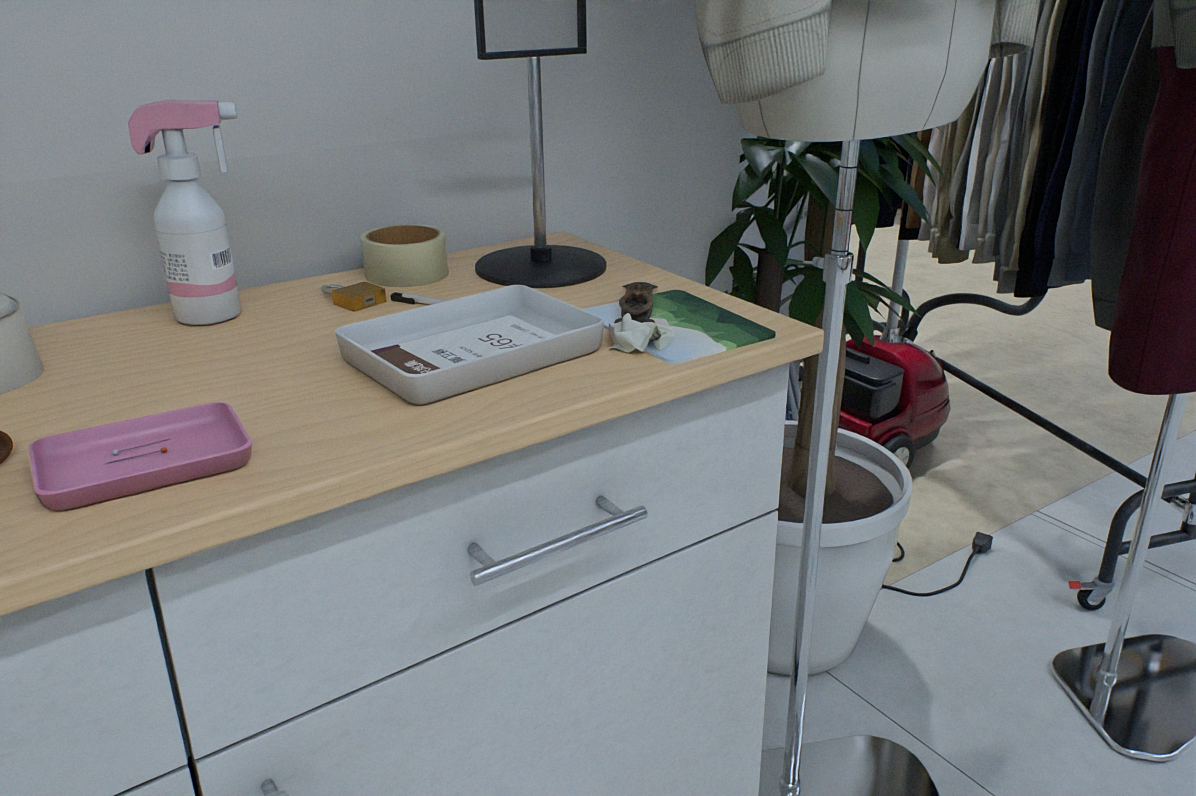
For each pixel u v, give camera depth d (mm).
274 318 958
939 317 3520
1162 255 1344
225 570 678
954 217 2125
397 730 817
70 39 902
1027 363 3128
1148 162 1334
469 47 1121
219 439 715
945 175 2139
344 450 705
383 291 995
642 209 1343
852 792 1544
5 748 633
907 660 1846
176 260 910
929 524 2272
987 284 3847
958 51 1038
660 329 865
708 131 1364
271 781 756
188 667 687
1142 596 2023
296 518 661
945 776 1594
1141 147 1667
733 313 951
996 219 2005
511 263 1093
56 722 646
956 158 2089
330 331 925
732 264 1479
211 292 927
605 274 1082
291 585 711
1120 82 1715
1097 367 3093
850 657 1853
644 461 879
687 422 895
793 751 1512
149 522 621
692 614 994
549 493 826
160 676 677
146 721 683
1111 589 1944
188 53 960
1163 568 2111
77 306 979
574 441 822
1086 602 1975
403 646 790
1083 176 1795
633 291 959
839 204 1166
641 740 1014
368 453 700
